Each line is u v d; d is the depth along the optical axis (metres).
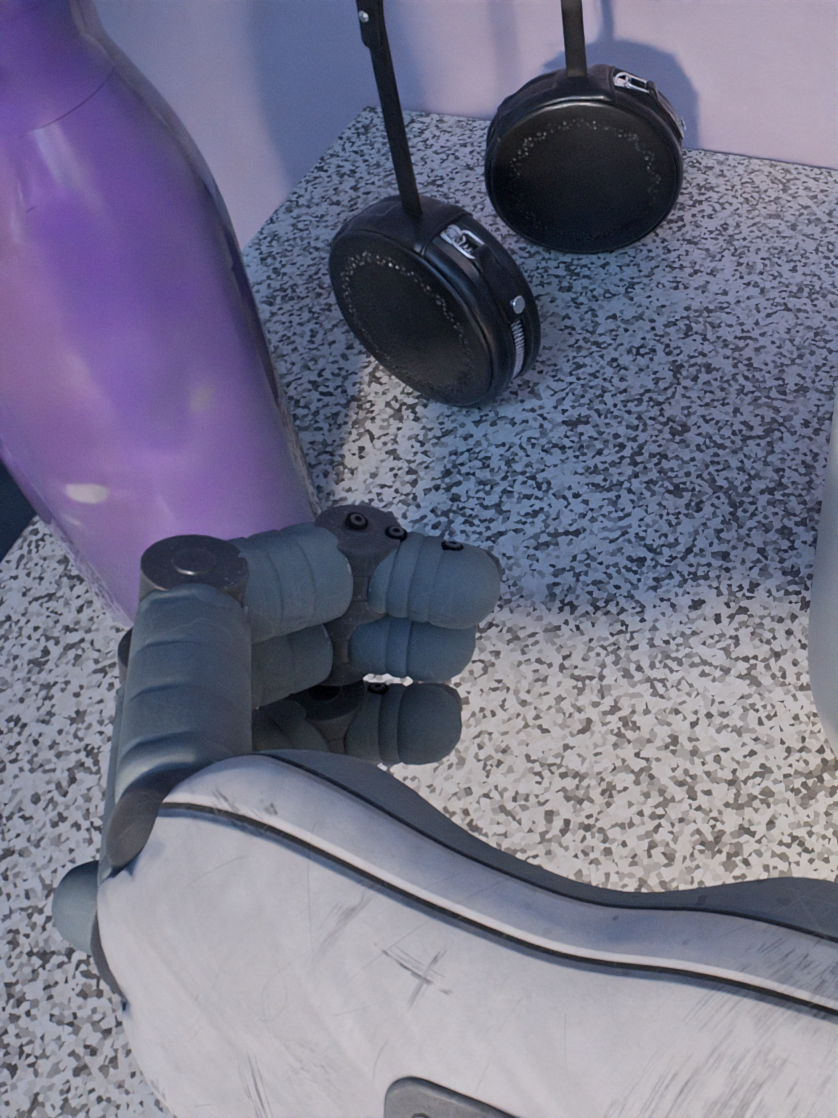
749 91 0.445
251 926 0.110
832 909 0.119
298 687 0.183
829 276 0.413
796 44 0.427
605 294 0.399
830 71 0.433
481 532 0.325
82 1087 0.214
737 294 0.403
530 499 0.335
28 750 0.266
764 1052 0.105
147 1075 0.129
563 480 0.341
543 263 0.408
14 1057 0.215
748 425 0.361
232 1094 0.119
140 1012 0.121
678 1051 0.105
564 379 0.369
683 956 0.111
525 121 0.367
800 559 0.327
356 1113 0.111
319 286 0.393
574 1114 0.105
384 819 0.120
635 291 0.401
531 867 0.125
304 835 0.114
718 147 0.466
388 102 0.291
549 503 0.334
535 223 0.396
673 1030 0.106
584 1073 0.106
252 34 0.461
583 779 0.276
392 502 0.330
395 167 0.307
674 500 0.338
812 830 0.272
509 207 0.390
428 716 0.194
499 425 0.354
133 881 0.113
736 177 0.451
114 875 0.116
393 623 0.189
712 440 0.355
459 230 0.313
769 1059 0.104
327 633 0.185
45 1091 0.212
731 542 0.329
